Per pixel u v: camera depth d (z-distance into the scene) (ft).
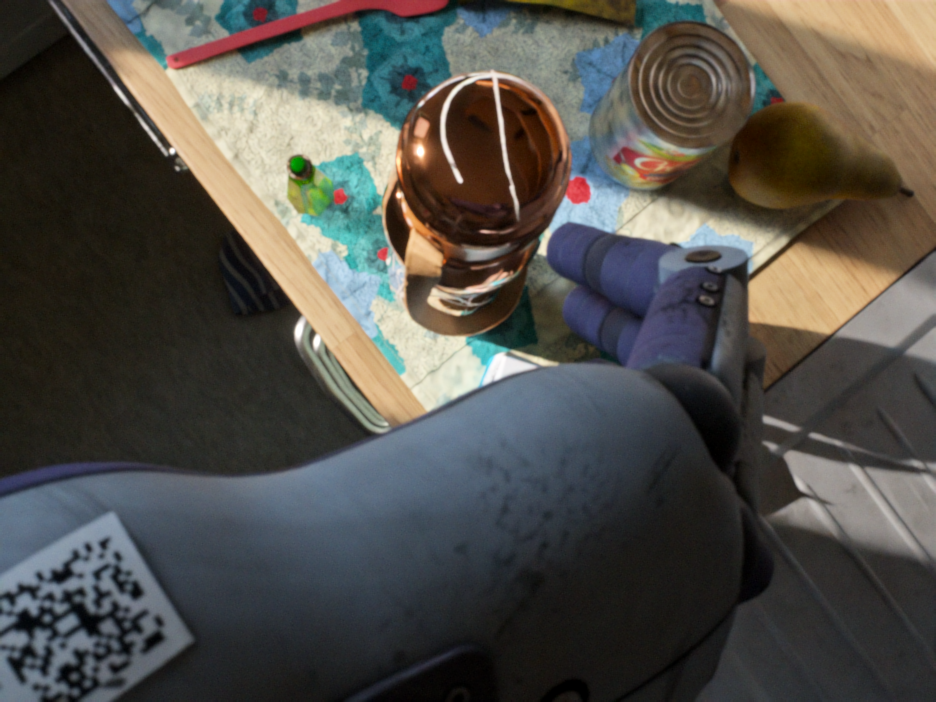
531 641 0.255
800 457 1.743
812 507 1.740
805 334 1.735
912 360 1.779
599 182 1.696
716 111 1.429
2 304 4.412
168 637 0.201
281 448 4.511
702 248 0.475
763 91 1.742
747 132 1.551
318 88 1.652
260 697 0.211
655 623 0.288
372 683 0.228
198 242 4.529
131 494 0.225
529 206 0.766
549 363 1.666
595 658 0.275
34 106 4.484
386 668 0.230
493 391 0.290
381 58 1.667
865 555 1.745
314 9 1.642
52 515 0.213
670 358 0.342
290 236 1.644
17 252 4.434
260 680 0.211
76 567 0.202
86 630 0.195
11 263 4.428
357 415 1.942
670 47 1.424
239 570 0.219
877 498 1.748
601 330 0.608
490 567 0.246
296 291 1.639
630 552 0.271
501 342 1.659
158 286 4.496
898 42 1.793
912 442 1.769
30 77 4.491
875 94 1.781
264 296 4.509
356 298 1.636
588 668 0.274
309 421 4.533
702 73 1.433
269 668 0.213
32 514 0.214
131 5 1.626
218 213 4.548
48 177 4.471
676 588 0.290
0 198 4.441
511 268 0.988
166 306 4.494
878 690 1.732
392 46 1.671
